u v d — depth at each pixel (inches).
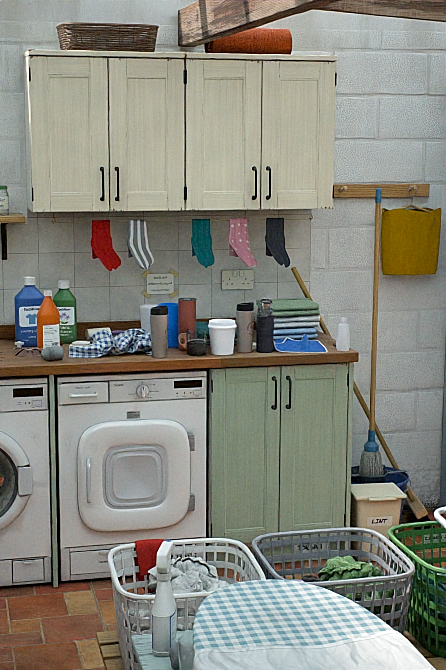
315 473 190.66
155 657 105.05
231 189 190.51
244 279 205.61
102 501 182.26
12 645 163.28
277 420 187.34
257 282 206.67
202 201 189.56
